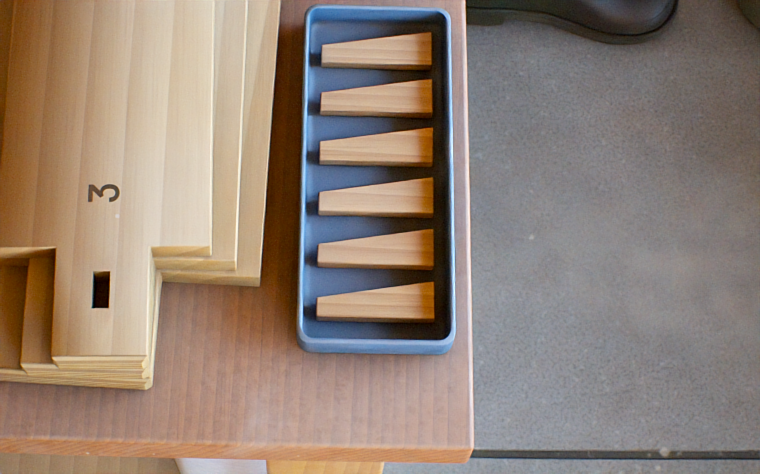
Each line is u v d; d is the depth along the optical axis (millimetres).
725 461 1713
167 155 822
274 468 941
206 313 838
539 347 1751
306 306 839
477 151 1835
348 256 841
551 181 1826
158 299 830
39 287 807
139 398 819
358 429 819
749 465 1713
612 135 1852
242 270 832
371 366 832
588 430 1718
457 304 847
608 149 1845
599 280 1784
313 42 897
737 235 1813
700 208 1823
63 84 834
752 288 1790
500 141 1841
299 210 842
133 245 802
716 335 1767
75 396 817
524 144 1842
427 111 876
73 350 780
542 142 1844
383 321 835
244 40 866
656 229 1811
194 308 839
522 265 1786
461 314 846
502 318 1761
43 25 846
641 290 1782
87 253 799
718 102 1876
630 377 1743
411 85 881
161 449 822
